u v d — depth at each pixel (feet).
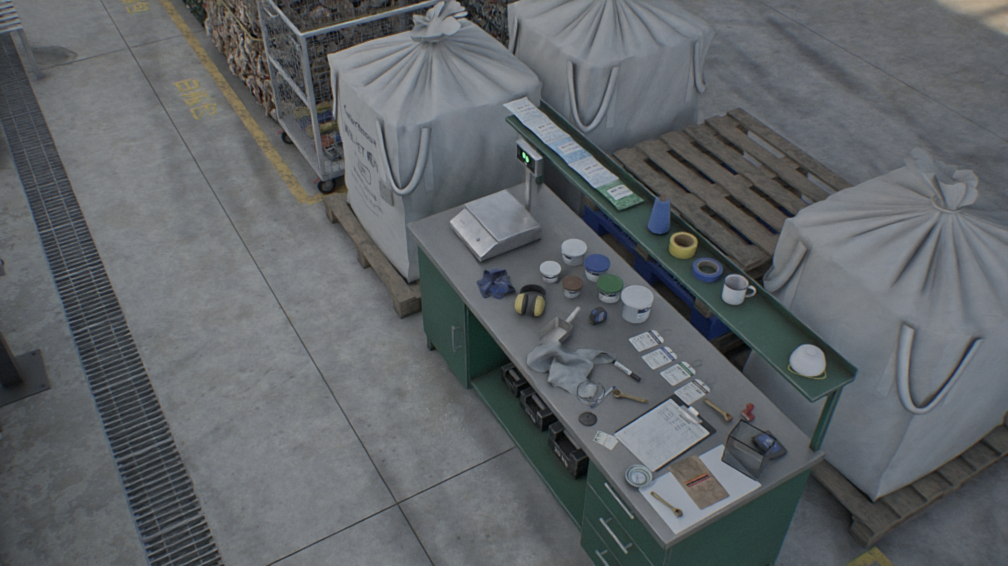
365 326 16.661
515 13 17.784
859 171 20.203
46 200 19.462
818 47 24.352
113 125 21.577
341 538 13.435
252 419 15.074
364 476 14.241
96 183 19.885
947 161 20.484
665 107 17.455
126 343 16.438
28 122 21.725
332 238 18.506
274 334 16.512
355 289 17.390
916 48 24.310
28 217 19.012
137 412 15.186
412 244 16.395
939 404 12.103
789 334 10.679
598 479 11.542
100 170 20.241
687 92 17.564
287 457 14.508
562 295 13.186
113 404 15.332
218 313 16.911
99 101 22.364
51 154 20.768
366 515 13.723
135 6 26.136
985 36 24.801
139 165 20.380
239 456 14.523
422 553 13.253
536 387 11.950
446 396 15.436
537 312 12.704
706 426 11.415
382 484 14.131
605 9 16.796
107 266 17.879
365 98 15.365
